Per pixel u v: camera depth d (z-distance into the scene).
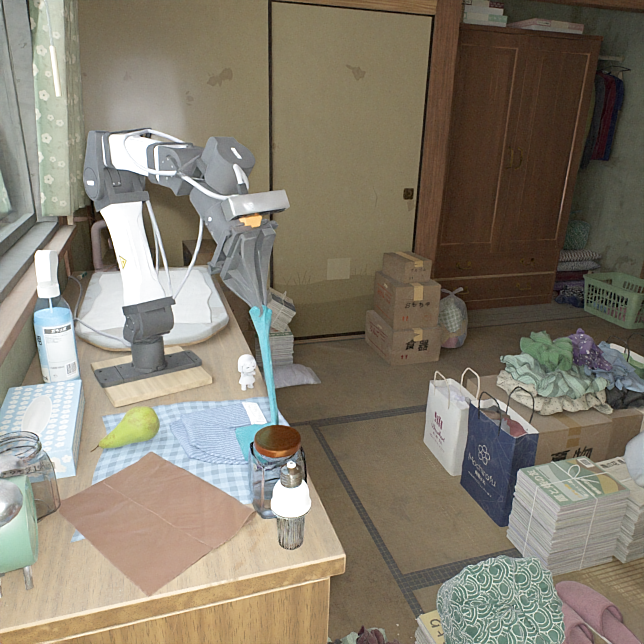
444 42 2.830
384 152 2.986
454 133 3.335
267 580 0.624
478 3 3.256
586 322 3.667
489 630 1.018
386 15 2.742
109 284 1.561
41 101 1.441
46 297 0.965
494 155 3.464
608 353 2.078
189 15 2.458
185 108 2.584
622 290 3.521
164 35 2.455
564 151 3.611
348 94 2.820
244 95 2.644
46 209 1.517
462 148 3.380
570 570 1.588
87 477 0.775
